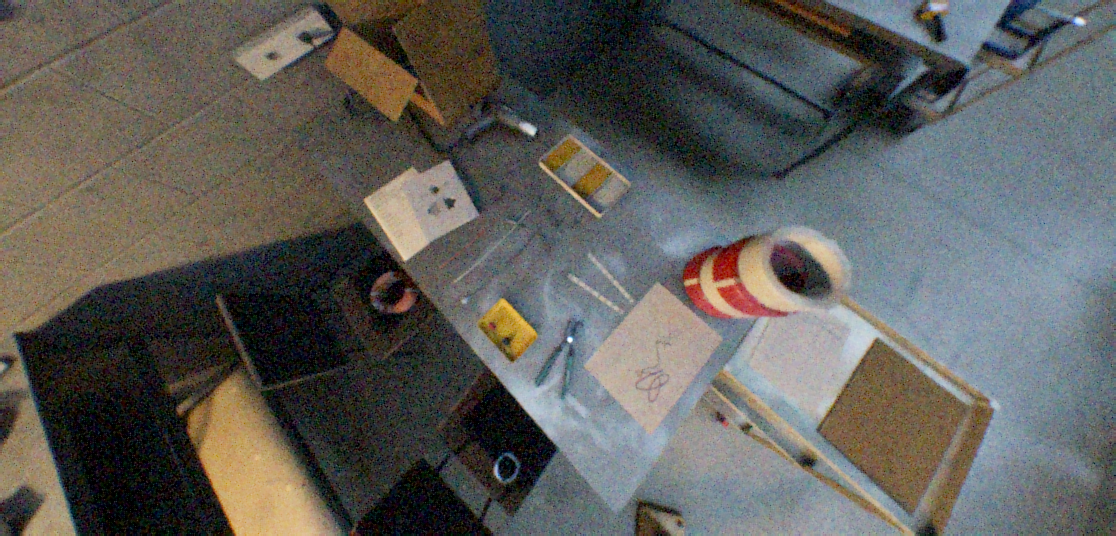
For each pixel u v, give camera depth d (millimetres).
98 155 727
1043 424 1301
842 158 1795
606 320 716
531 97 965
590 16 1816
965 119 1855
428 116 955
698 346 687
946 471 649
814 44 2121
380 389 1456
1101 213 1615
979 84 1943
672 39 2194
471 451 956
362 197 861
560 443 633
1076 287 1490
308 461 1236
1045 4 2165
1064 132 1795
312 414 1430
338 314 1591
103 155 733
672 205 813
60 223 756
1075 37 2047
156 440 843
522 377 680
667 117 1952
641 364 679
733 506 1247
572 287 746
